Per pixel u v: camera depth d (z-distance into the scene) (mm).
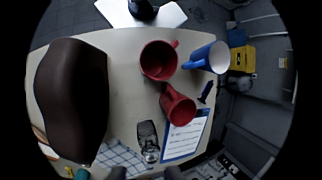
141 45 229
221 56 216
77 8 579
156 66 248
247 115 1354
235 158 1288
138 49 229
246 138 1149
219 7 1137
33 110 130
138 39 223
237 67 1104
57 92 61
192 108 217
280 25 470
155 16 373
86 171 221
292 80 459
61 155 67
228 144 1572
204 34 284
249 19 841
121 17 330
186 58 278
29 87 118
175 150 339
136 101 252
